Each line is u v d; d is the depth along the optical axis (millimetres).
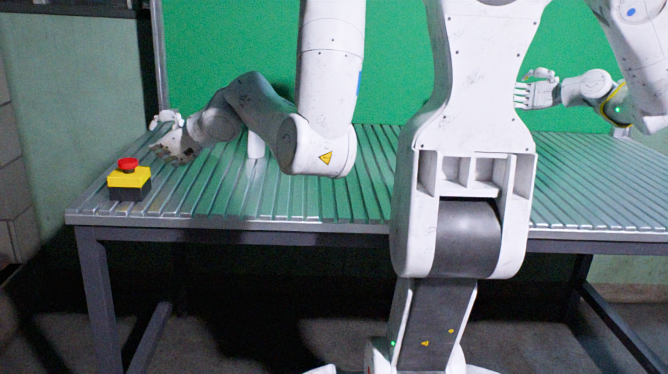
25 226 1807
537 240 1048
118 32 1626
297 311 1968
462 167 797
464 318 937
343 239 1030
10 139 1695
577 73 1624
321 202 1066
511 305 2082
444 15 698
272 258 1996
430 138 746
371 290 2076
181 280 1778
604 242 1055
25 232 1808
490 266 791
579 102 1246
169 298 1650
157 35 1508
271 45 1554
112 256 1967
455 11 695
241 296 2040
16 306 1767
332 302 2035
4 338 1701
